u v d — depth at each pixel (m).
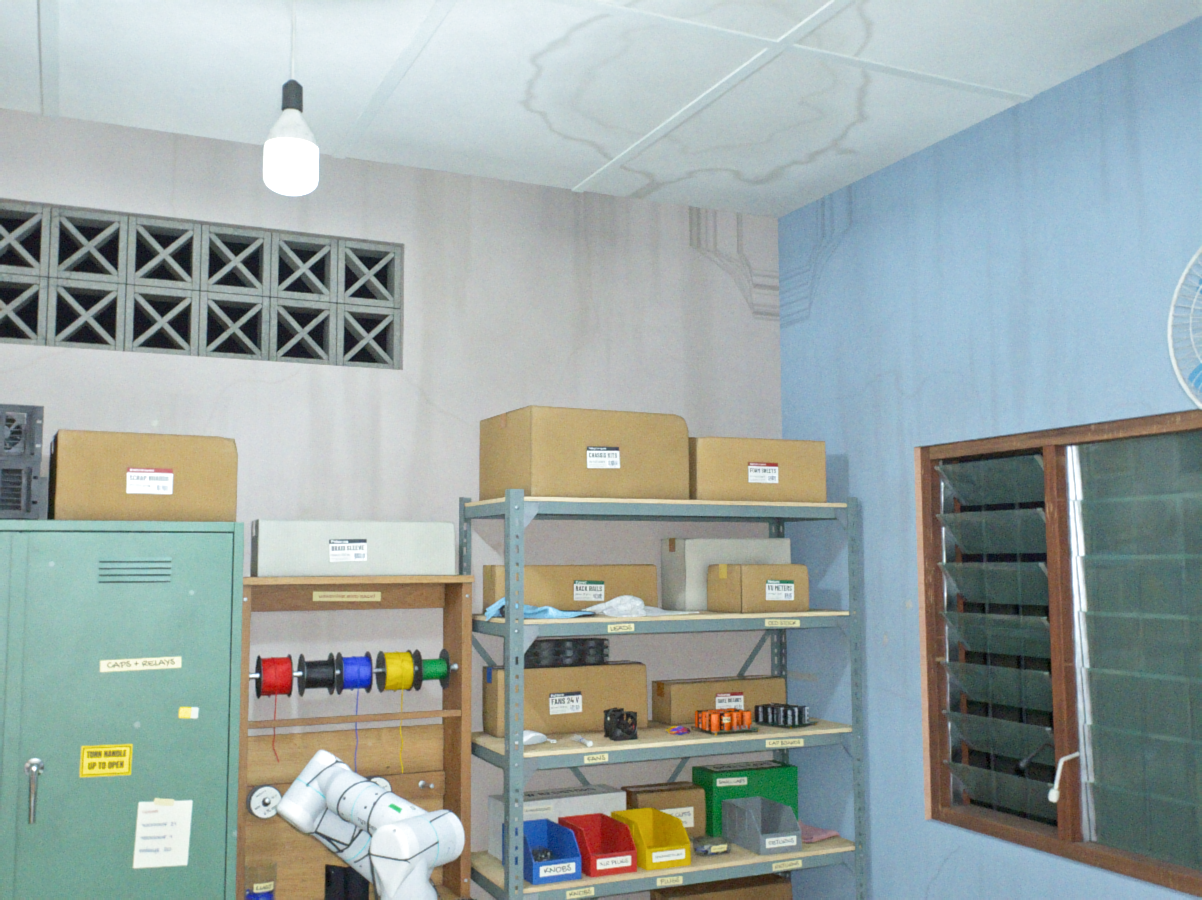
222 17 2.768
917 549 3.633
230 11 2.738
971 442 3.463
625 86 3.179
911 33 2.866
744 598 3.694
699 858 3.597
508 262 3.930
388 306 3.776
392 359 3.781
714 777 3.887
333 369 3.648
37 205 3.365
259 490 3.522
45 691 2.792
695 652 4.104
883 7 2.731
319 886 3.469
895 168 3.791
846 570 3.953
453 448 3.792
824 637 4.053
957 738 3.565
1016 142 3.308
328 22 2.795
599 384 4.035
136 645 2.885
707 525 4.169
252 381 3.540
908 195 3.727
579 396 3.999
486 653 3.762
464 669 3.527
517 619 3.359
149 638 2.899
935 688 3.568
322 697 3.548
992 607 7.830
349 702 3.581
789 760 4.219
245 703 3.252
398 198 3.786
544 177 3.928
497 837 3.613
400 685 3.459
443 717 3.675
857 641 3.814
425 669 3.503
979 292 3.422
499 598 3.655
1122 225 2.965
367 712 3.602
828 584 4.042
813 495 3.823
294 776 3.465
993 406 3.355
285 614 3.523
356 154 3.700
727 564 3.794
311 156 2.355
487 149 3.660
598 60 3.013
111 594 2.871
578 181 3.971
